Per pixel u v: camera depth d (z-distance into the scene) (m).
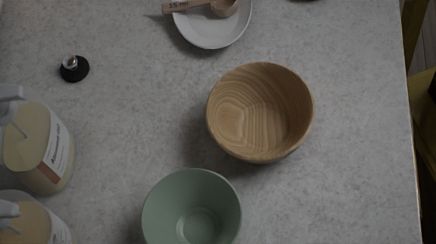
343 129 0.792
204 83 0.843
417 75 1.575
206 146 0.806
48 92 0.867
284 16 0.870
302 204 0.760
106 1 0.917
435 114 1.512
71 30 0.904
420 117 1.514
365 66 0.824
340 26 0.853
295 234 0.746
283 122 0.797
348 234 0.738
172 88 0.846
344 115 0.800
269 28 0.865
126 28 0.894
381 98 0.803
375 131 0.786
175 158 0.804
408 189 0.751
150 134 0.822
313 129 0.797
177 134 0.817
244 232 0.754
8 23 0.923
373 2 0.862
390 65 0.820
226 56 0.856
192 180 0.739
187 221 0.762
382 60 0.825
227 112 0.796
